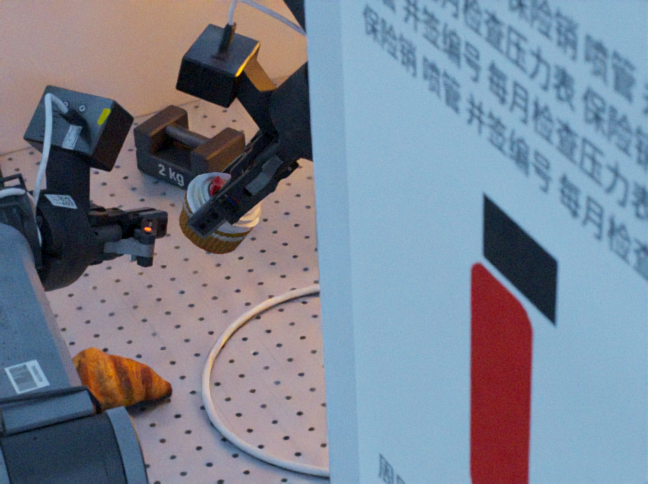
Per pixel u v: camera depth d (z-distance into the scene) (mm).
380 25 627
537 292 581
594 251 541
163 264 1937
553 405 595
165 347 1825
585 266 548
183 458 1692
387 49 628
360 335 729
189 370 1794
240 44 1512
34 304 1134
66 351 1095
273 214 2003
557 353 581
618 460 566
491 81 567
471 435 661
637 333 532
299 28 1491
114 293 1900
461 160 602
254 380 1778
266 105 1501
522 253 582
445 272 639
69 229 1360
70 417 1030
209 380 1781
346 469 793
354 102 666
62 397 1043
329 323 759
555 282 568
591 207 534
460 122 594
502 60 557
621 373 548
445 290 644
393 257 676
